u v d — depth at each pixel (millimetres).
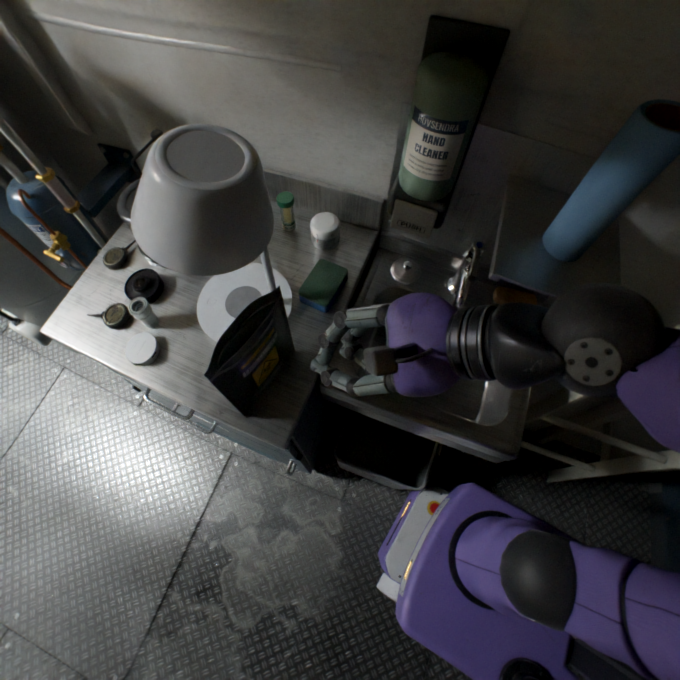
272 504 1361
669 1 335
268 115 642
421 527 1101
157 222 396
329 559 1272
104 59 650
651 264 585
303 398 631
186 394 634
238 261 457
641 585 317
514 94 454
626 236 562
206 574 1243
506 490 1371
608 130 443
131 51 613
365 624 1173
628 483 1367
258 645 1143
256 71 569
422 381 299
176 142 387
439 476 1300
